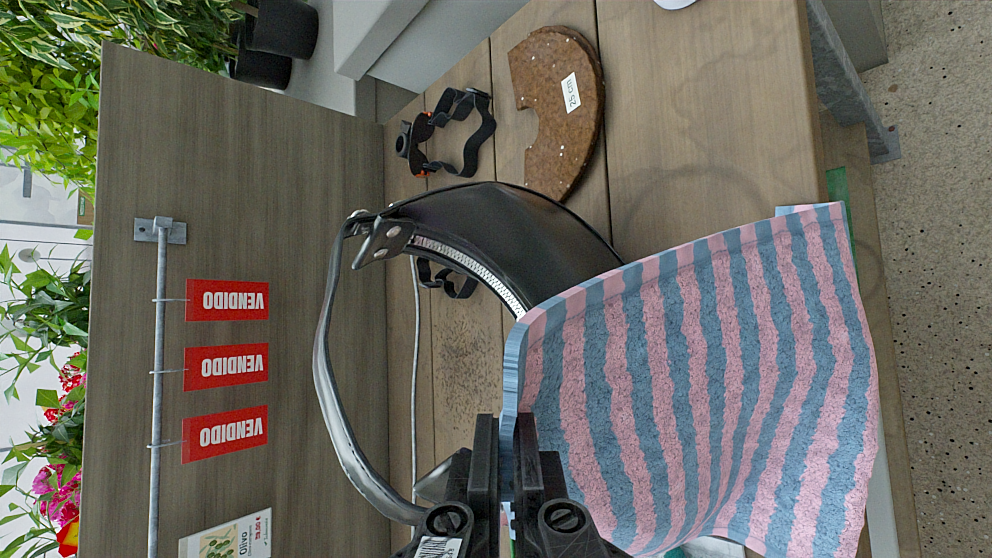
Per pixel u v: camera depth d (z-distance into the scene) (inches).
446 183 23.17
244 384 22.29
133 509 18.98
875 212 26.51
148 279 20.10
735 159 12.03
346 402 25.75
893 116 32.98
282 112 24.93
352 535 25.22
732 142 12.11
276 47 39.66
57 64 32.18
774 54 11.37
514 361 4.42
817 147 10.93
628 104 14.71
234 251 22.58
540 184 16.92
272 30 38.13
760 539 11.01
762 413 9.09
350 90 34.05
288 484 23.21
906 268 32.17
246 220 23.11
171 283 20.67
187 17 35.67
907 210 32.23
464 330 21.54
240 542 19.86
